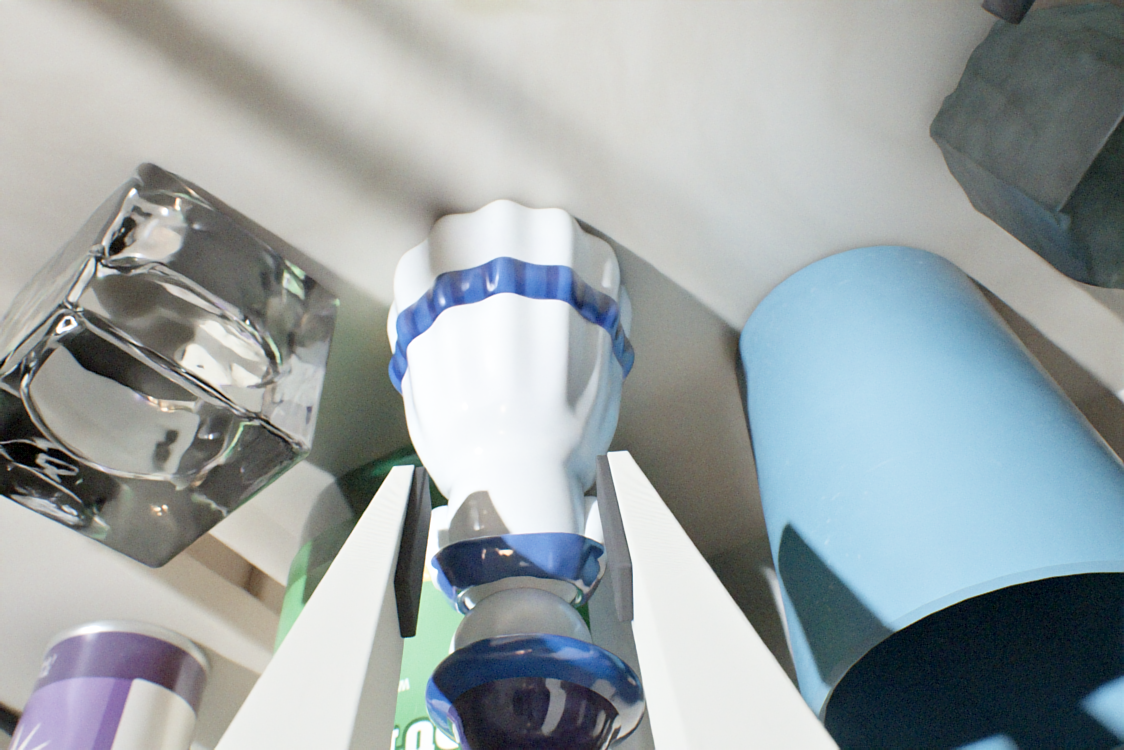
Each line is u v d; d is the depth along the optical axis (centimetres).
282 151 19.0
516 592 14.5
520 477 16.1
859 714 18.7
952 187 20.7
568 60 18.2
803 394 19.1
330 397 23.4
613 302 19.1
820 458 17.7
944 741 18.9
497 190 19.9
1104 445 16.9
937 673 20.0
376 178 19.6
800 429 18.6
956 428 16.4
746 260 21.6
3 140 18.5
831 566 16.2
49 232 19.9
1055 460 15.6
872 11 18.0
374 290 21.4
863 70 18.8
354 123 18.7
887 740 18.6
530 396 16.7
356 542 12.8
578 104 18.8
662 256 21.3
